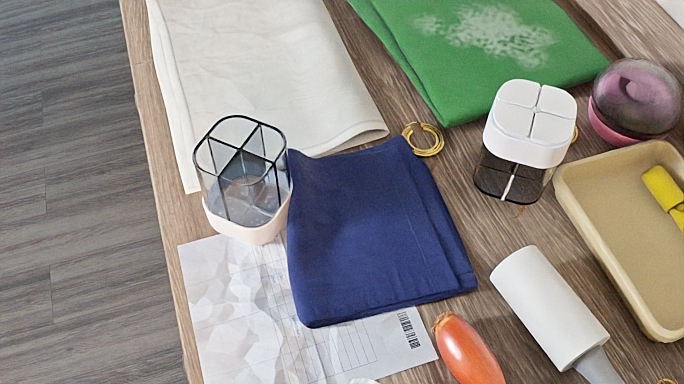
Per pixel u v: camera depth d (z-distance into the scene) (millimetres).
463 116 656
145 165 1801
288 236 559
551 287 501
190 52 741
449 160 648
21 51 2110
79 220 1683
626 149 613
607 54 753
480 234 592
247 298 549
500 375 479
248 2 800
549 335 490
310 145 651
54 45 2126
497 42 720
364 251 569
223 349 520
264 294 551
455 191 624
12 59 2085
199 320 536
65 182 1762
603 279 563
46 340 1470
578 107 697
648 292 551
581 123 682
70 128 1889
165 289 1557
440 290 545
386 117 686
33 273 1581
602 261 560
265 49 744
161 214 604
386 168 630
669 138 670
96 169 1791
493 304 548
